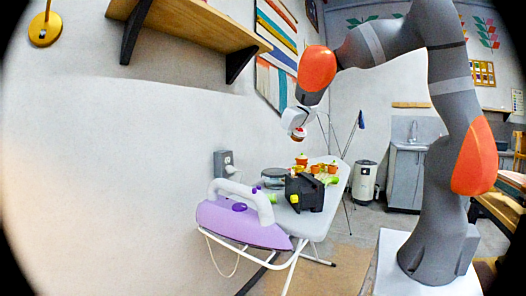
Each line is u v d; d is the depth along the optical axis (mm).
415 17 279
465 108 245
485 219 1005
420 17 259
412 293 272
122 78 382
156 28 429
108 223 356
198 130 628
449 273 246
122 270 365
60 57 229
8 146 138
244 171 881
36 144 205
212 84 669
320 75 485
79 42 261
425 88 1787
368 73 2233
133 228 418
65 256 231
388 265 404
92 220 318
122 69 378
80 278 248
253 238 361
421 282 290
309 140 1797
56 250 214
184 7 356
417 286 286
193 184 617
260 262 314
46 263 177
